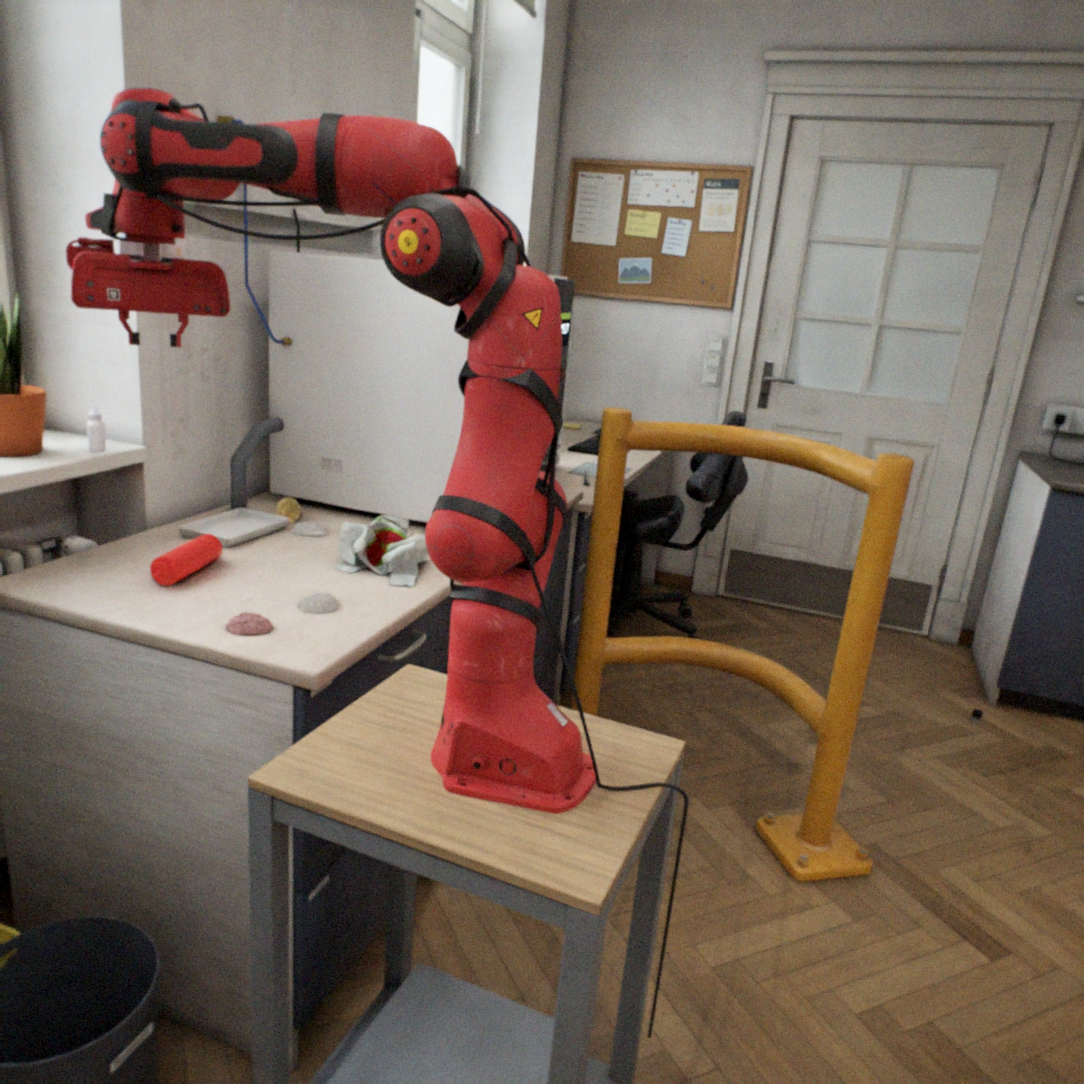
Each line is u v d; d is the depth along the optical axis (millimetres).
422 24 3151
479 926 1918
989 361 3494
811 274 3654
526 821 1033
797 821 2351
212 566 1680
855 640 2063
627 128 3738
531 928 1925
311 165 974
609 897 950
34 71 1690
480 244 927
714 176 3658
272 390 2073
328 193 986
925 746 2883
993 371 3483
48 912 1663
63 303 1812
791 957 1909
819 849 2236
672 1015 1729
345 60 2265
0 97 1733
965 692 3321
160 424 1874
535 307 941
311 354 2011
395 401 1968
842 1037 1713
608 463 2298
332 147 964
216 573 1646
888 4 3305
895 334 3603
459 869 973
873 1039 1715
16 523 1809
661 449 2333
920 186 3438
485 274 937
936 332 3550
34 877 1650
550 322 956
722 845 2273
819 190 3563
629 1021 1368
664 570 4194
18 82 1709
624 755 1196
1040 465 3208
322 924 1505
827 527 3880
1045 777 2755
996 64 3220
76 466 1664
